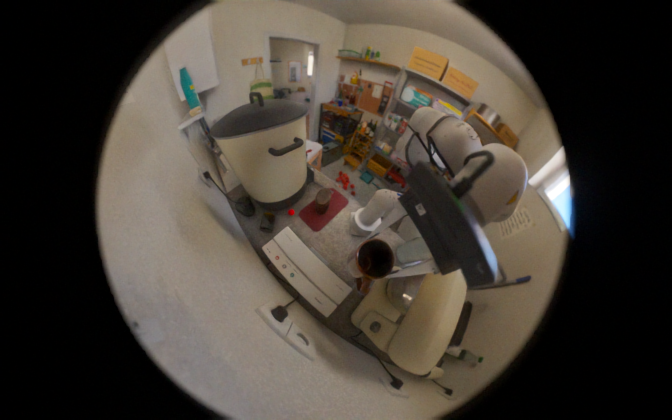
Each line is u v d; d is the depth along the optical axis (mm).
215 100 647
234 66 511
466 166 89
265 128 230
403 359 107
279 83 2220
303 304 388
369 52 840
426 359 83
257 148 267
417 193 94
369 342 315
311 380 70
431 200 82
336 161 2225
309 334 220
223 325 73
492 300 213
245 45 384
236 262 246
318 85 1440
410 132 230
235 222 478
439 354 83
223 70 464
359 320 349
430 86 815
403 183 1786
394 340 168
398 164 1631
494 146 51
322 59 1061
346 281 463
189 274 83
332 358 161
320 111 1864
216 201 379
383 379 111
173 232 90
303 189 603
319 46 839
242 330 92
